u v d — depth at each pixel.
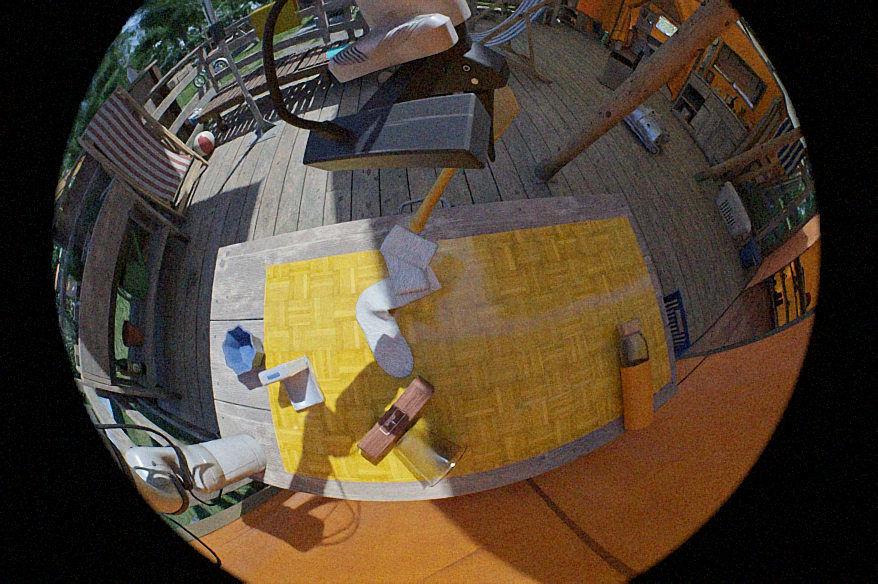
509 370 0.392
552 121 1.521
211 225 1.160
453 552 0.198
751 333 0.762
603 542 0.099
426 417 0.358
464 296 0.448
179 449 0.115
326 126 0.113
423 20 0.087
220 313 0.414
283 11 1.134
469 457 0.325
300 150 1.373
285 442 0.315
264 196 1.227
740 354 0.331
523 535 0.212
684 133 1.826
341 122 0.131
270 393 0.356
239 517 0.161
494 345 0.411
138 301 0.664
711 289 0.989
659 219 1.206
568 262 0.476
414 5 0.100
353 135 0.125
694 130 1.690
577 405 0.356
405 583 0.103
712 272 1.043
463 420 0.356
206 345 0.855
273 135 1.456
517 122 1.486
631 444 0.386
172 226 0.920
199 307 0.935
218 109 1.315
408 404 0.307
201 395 0.730
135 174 0.668
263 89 1.369
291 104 1.637
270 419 0.333
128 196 0.509
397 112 0.111
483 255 0.481
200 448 0.164
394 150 0.111
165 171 0.954
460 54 0.145
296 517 0.265
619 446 0.412
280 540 0.149
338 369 0.388
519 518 0.277
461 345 0.412
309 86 1.755
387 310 0.410
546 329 0.421
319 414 0.350
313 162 0.145
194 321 0.898
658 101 2.102
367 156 0.121
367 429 0.345
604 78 1.879
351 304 0.438
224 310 0.418
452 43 0.099
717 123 1.236
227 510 0.160
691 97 1.552
